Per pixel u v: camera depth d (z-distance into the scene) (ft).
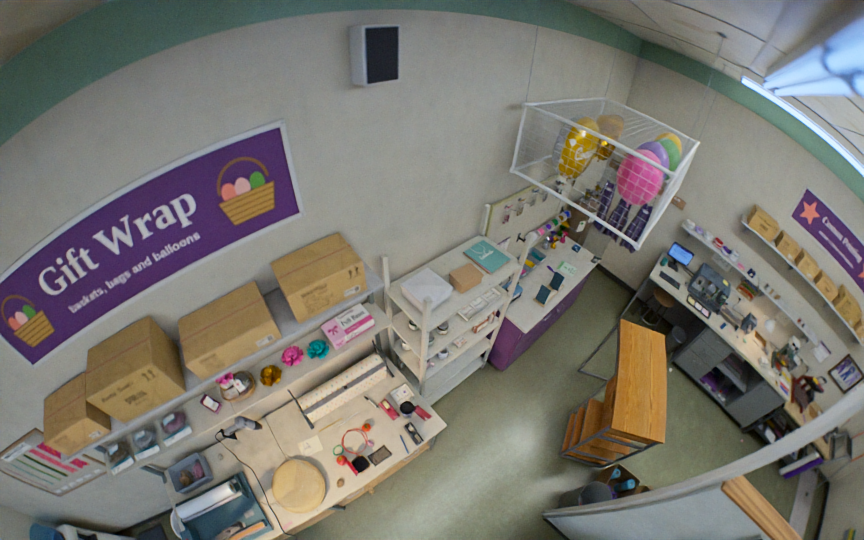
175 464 4.468
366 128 3.827
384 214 5.032
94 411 2.289
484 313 7.017
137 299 2.816
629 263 12.159
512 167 6.041
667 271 9.604
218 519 4.045
